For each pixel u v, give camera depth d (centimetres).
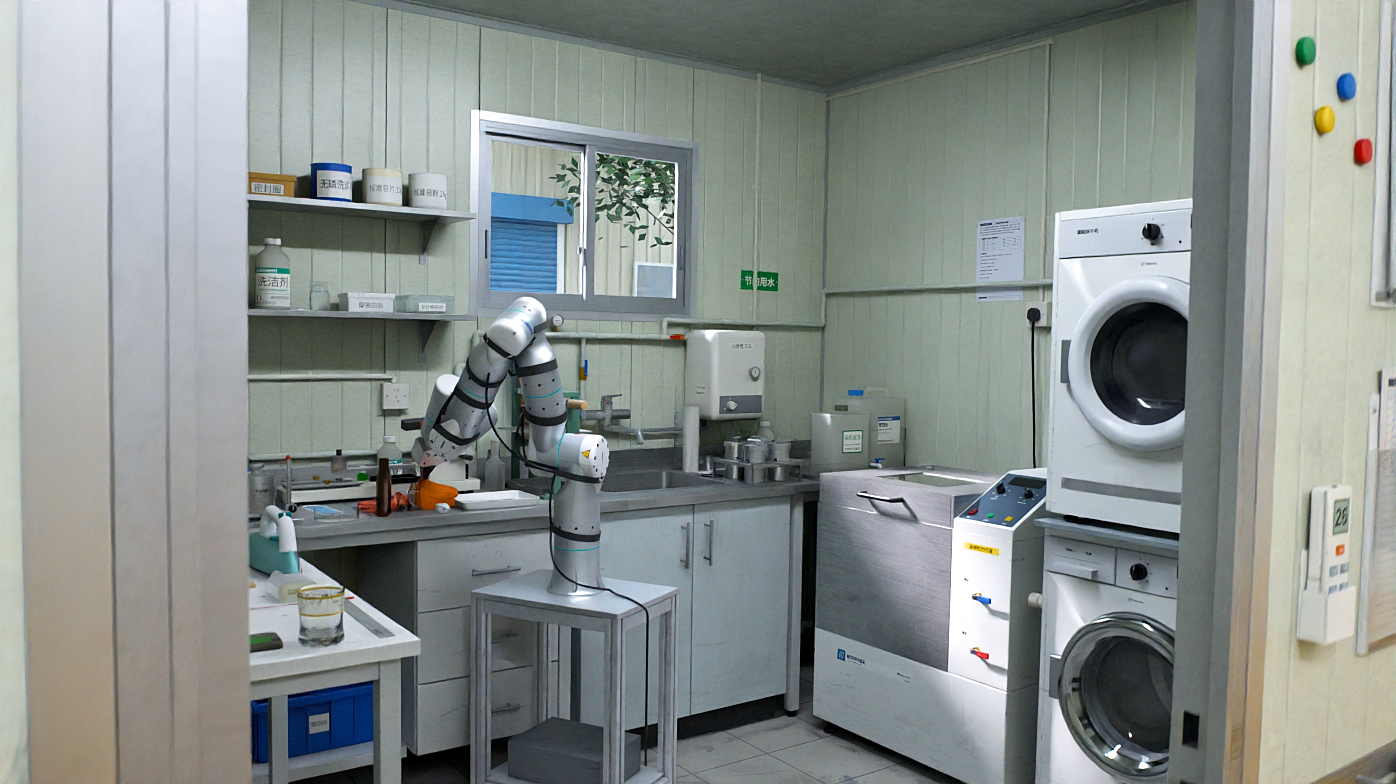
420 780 316.0
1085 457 281.0
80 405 42.2
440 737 298.2
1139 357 301.8
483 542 303.0
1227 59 97.4
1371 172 109.7
